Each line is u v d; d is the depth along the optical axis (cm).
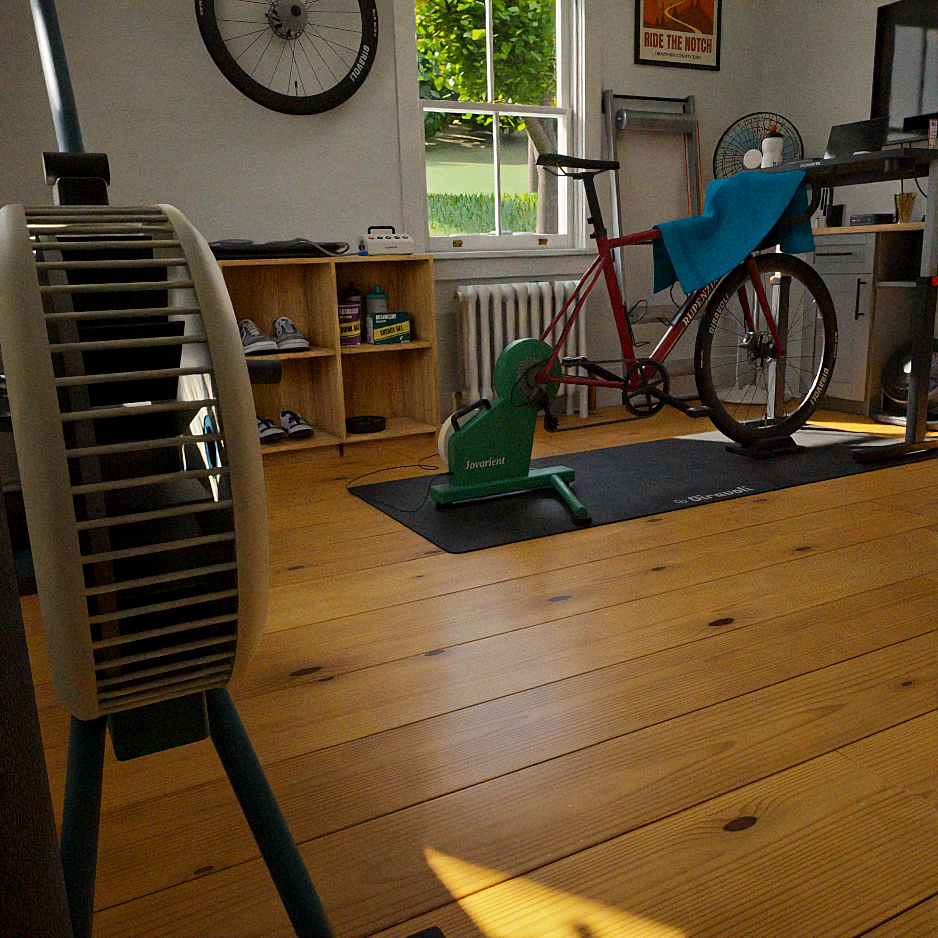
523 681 150.5
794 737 130.4
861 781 119.0
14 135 291.3
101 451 56.5
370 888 101.8
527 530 232.3
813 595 183.7
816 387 319.4
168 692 69.3
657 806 115.1
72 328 59.8
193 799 120.1
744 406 411.6
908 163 276.3
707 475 283.5
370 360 359.3
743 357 458.8
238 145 324.6
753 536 223.1
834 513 240.2
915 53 353.1
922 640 161.0
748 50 425.4
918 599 179.8
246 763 83.2
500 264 382.6
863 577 192.8
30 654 167.9
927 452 304.9
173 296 87.2
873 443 321.8
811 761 124.1
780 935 92.7
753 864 103.6
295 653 164.4
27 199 296.4
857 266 364.8
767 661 154.8
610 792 118.5
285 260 304.8
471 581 198.3
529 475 266.5
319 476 302.6
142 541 67.2
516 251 381.8
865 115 384.4
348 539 231.8
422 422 354.5
